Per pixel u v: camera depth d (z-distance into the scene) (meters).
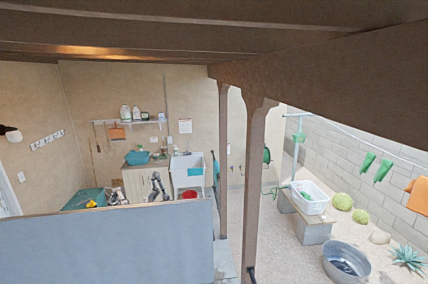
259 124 1.165
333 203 3.499
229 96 3.514
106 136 3.407
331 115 0.498
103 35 0.857
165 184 3.377
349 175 3.557
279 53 0.752
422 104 0.307
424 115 0.305
